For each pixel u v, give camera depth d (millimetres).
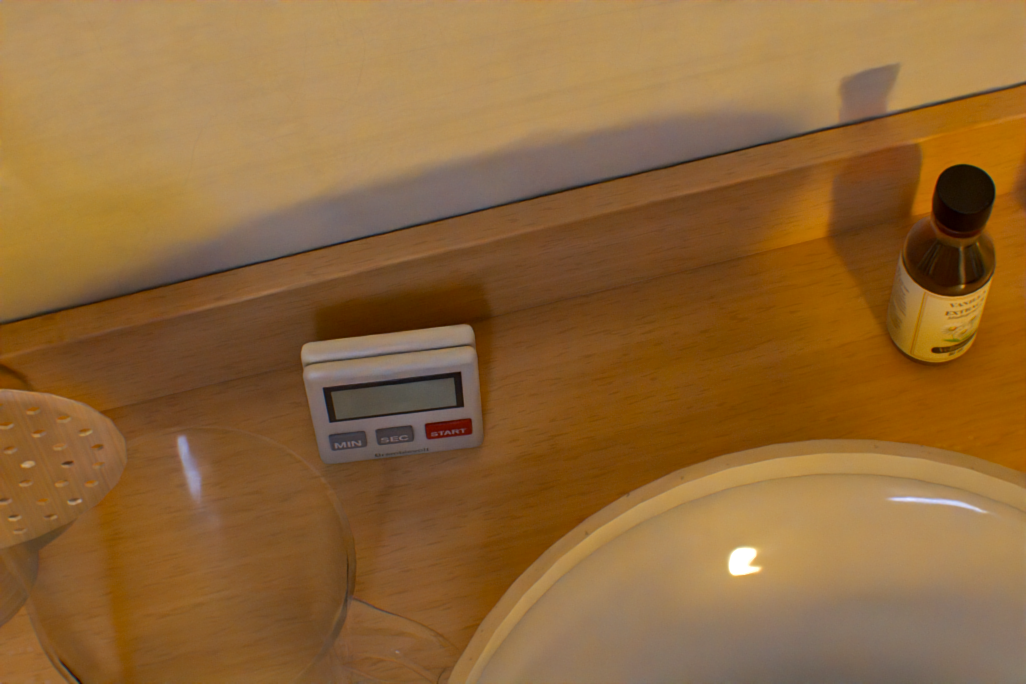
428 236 907
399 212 904
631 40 848
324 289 904
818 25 870
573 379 940
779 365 940
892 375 936
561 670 771
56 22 753
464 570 895
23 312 892
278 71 808
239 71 802
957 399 929
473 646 733
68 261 872
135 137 818
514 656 751
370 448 911
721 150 927
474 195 908
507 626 746
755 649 819
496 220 910
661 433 925
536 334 952
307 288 900
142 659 878
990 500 774
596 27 835
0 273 866
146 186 845
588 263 939
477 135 874
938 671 817
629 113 888
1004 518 772
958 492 776
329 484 917
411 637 881
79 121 801
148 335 898
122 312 892
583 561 766
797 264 966
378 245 905
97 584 896
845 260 967
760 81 892
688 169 921
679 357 944
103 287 893
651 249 943
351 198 887
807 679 831
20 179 820
